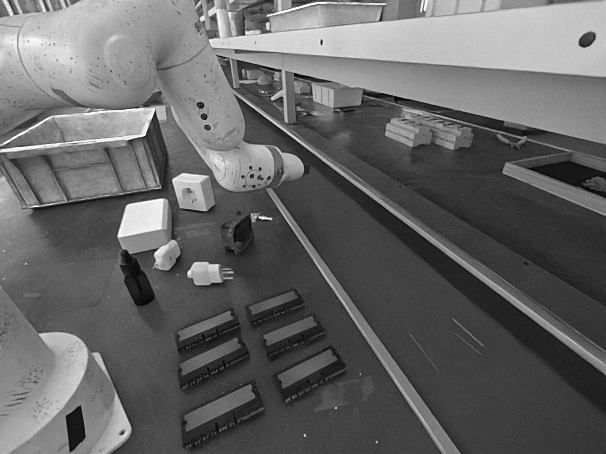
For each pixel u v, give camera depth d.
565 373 0.334
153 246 0.543
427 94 0.533
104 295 0.450
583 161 0.849
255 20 31.699
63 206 0.701
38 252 0.546
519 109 0.392
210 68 0.338
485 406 0.305
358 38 0.343
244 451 0.275
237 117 0.394
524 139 1.047
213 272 0.450
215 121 0.374
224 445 0.280
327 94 1.672
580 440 0.278
